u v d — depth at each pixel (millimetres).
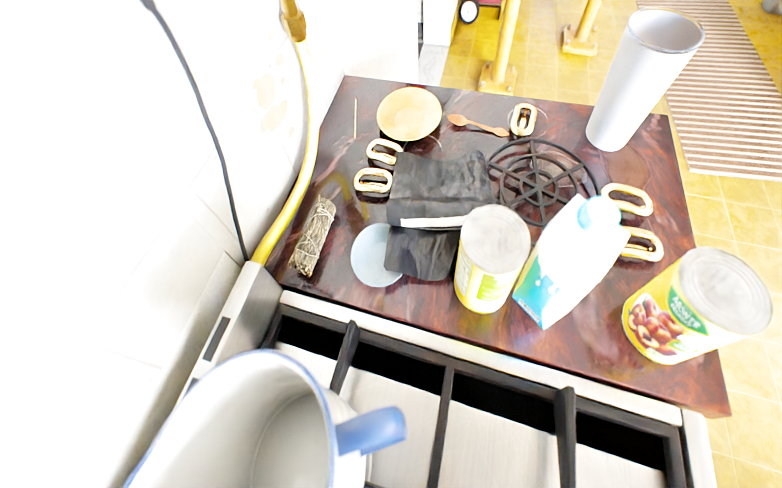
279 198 490
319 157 544
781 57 1860
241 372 234
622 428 340
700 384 340
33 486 238
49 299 229
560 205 458
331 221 467
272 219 481
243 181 406
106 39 238
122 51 250
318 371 395
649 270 402
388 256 420
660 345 330
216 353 334
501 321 389
